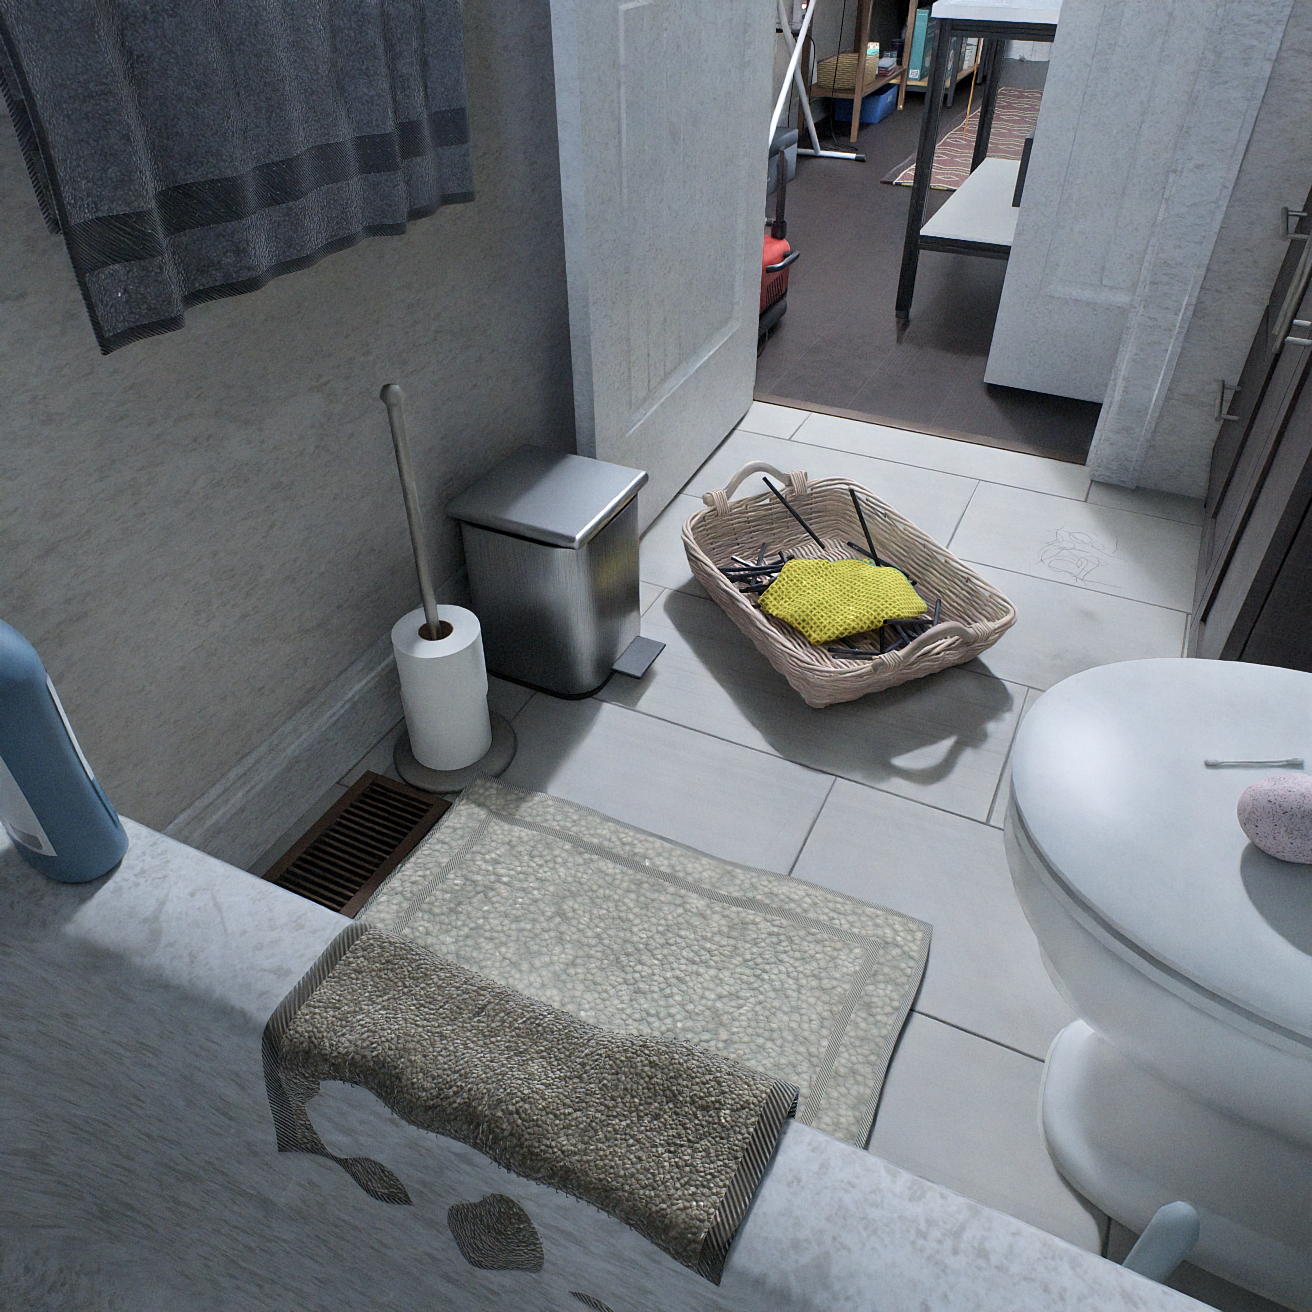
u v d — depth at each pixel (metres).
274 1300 0.715
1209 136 1.608
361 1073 0.506
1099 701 0.820
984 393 2.321
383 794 1.365
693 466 1.990
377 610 1.365
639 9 1.350
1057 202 2.049
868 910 1.175
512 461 1.460
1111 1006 0.715
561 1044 0.515
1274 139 1.585
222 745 1.168
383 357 1.238
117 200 0.771
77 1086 0.673
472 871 1.227
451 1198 0.519
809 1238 0.448
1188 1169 0.893
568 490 1.394
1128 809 0.726
